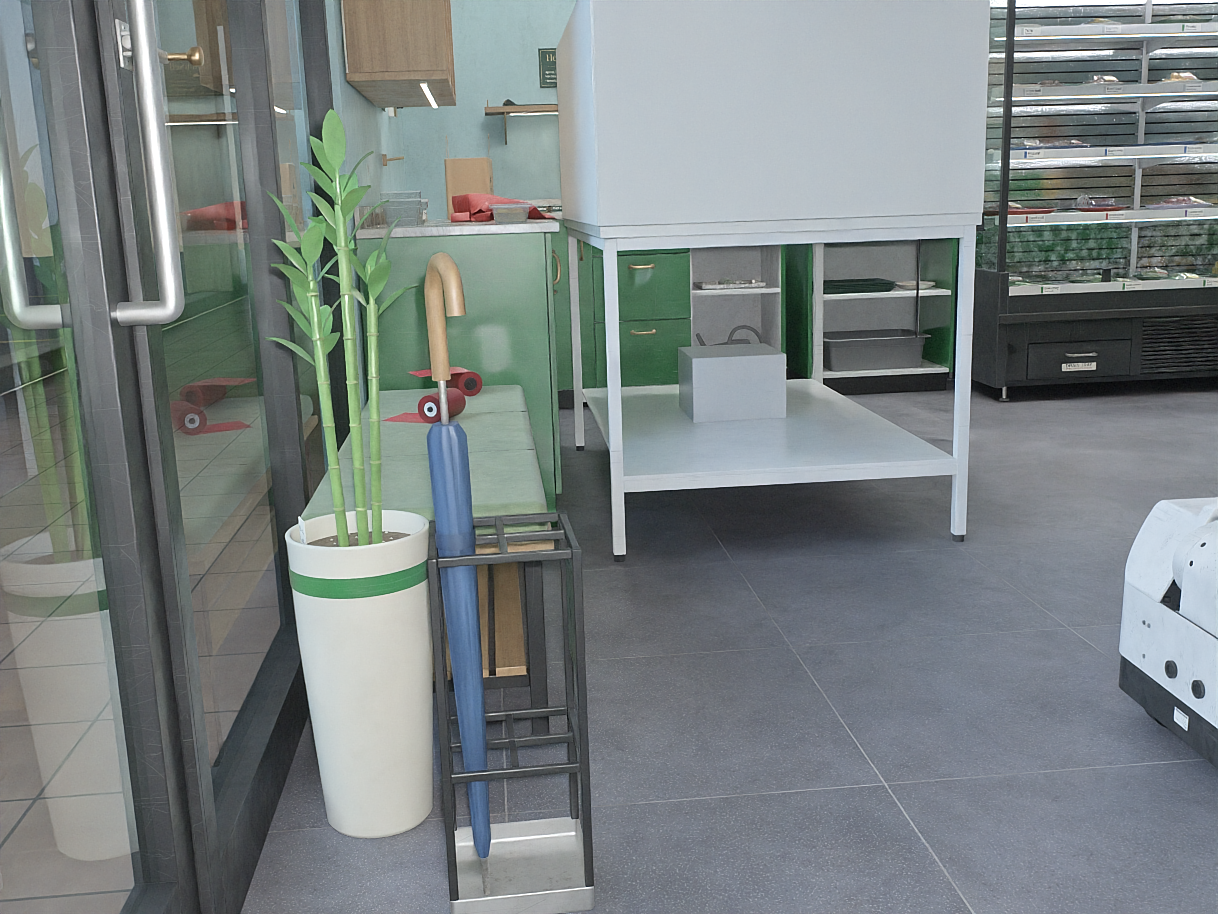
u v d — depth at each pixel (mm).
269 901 1636
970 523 3341
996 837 1734
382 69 3201
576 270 4323
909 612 2660
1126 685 2094
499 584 2484
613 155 2863
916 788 1883
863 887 1621
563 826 1762
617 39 2808
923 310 5735
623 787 1917
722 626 2612
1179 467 3903
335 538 1820
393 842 1775
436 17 3186
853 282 5633
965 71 2897
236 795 1683
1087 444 4288
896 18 2856
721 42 2831
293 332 2283
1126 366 5148
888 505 3558
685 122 2862
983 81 2906
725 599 2785
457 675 1522
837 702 2207
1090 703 2167
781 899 1600
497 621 2266
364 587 1681
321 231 1614
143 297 1309
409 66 3206
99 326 1243
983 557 3033
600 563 3090
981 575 2895
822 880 1641
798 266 5459
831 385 5456
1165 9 5483
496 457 2311
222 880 1521
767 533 3309
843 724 2116
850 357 5444
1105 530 3231
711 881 1647
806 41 2848
